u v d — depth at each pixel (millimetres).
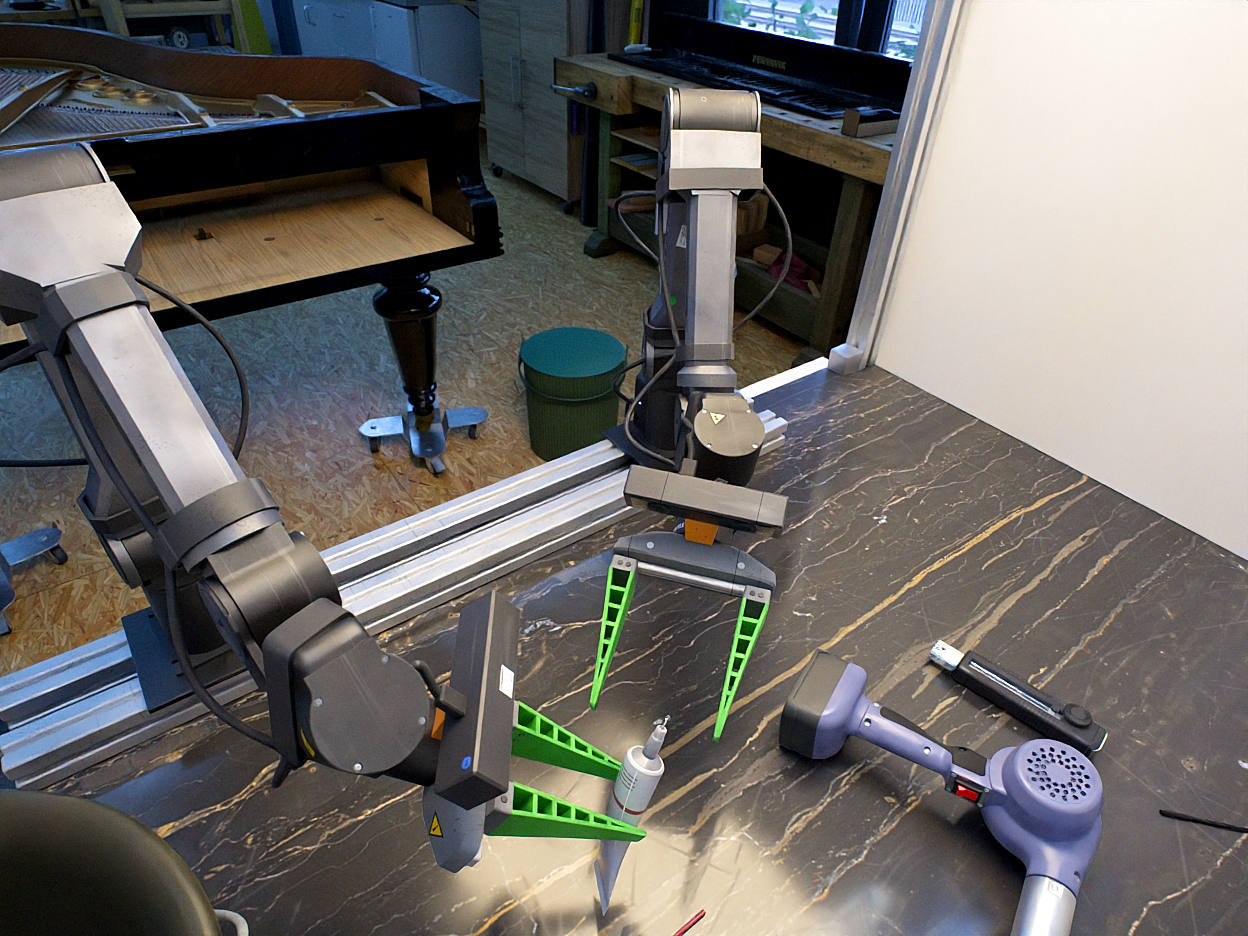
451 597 803
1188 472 930
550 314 3214
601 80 3138
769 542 900
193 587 633
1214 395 879
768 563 872
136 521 581
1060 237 957
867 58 2686
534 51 3894
